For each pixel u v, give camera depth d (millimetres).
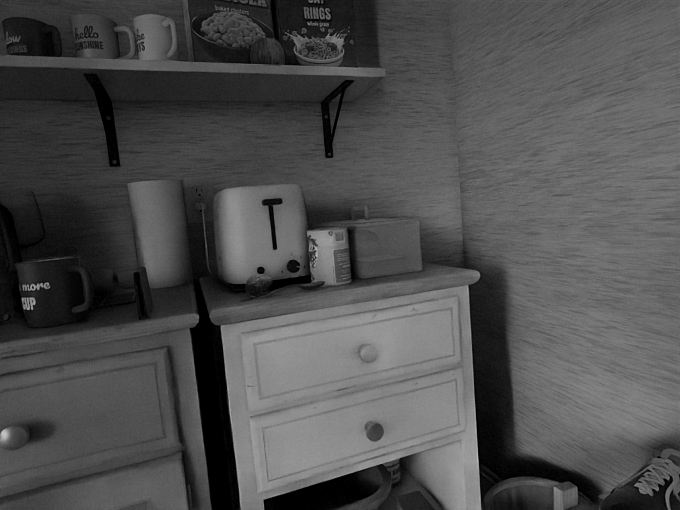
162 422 626
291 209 788
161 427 624
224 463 1130
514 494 998
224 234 786
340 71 951
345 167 1196
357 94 1115
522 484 999
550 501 981
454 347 804
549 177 1005
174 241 930
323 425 722
